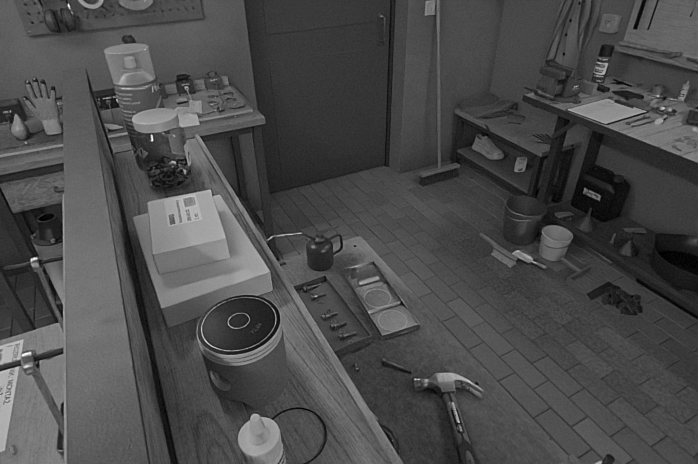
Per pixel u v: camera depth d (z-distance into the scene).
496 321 2.312
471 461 0.821
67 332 0.328
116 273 0.381
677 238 2.478
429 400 0.960
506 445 0.878
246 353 0.374
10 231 1.988
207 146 2.796
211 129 2.141
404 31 3.040
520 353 2.151
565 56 2.733
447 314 2.357
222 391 0.404
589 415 1.880
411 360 1.046
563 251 2.655
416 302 1.199
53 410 0.443
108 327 0.331
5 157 1.906
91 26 2.222
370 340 1.089
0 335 2.285
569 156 3.034
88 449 0.256
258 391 0.404
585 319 2.315
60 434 0.880
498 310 2.376
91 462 0.250
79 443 0.259
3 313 2.411
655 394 1.956
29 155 1.918
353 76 3.189
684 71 2.346
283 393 0.429
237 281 0.514
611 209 2.717
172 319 0.494
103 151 0.732
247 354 0.375
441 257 2.741
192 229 0.546
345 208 3.206
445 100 3.447
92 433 0.264
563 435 1.811
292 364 0.456
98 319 0.338
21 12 2.079
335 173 3.536
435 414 0.933
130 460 0.251
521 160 3.255
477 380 0.999
